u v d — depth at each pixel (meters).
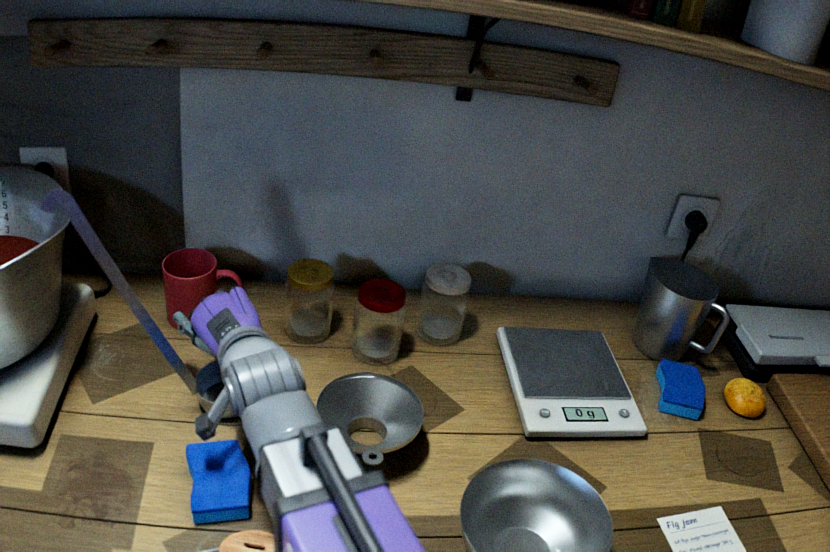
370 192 1.017
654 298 1.003
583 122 0.978
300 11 0.838
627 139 1.001
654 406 0.956
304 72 0.874
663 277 1.066
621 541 0.748
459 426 0.873
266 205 1.011
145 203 0.983
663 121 0.986
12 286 0.652
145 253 1.036
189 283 0.893
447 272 0.972
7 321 0.671
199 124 0.918
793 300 1.245
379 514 0.501
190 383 0.787
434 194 1.030
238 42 0.834
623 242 1.118
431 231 1.069
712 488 0.832
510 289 1.155
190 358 0.899
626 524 0.769
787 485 0.848
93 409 0.791
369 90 0.918
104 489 0.696
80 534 0.641
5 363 0.704
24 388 0.711
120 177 0.951
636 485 0.824
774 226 1.128
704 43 0.702
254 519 0.706
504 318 1.084
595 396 0.917
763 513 0.802
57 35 0.786
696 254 1.149
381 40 0.856
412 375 0.941
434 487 0.783
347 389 0.835
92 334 0.904
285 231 1.042
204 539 0.672
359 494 0.514
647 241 1.122
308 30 0.837
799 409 0.936
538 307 1.124
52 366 0.758
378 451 0.740
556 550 0.720
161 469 0.737
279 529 0.497
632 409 0.911
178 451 0.764
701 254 1.150
